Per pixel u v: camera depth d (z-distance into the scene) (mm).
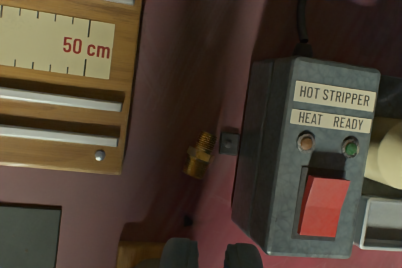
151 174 309
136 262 301
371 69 256
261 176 271
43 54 269
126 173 305
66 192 297
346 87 253
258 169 279
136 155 305
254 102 296
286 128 248
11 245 290
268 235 253
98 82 278
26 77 268
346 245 264
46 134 269
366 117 258
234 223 312
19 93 263
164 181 311
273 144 258
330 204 251
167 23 300
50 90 272
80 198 299
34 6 265
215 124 315
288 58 253
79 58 274
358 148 257
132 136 303
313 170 253
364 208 287
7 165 273
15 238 290
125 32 279
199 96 310
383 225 300
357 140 258
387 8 336
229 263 176
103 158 283
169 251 178
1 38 263
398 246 295
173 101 307
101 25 275
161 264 176
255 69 302
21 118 270
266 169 264
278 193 250
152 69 301
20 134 266
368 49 336
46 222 294
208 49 308
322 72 248
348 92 253
